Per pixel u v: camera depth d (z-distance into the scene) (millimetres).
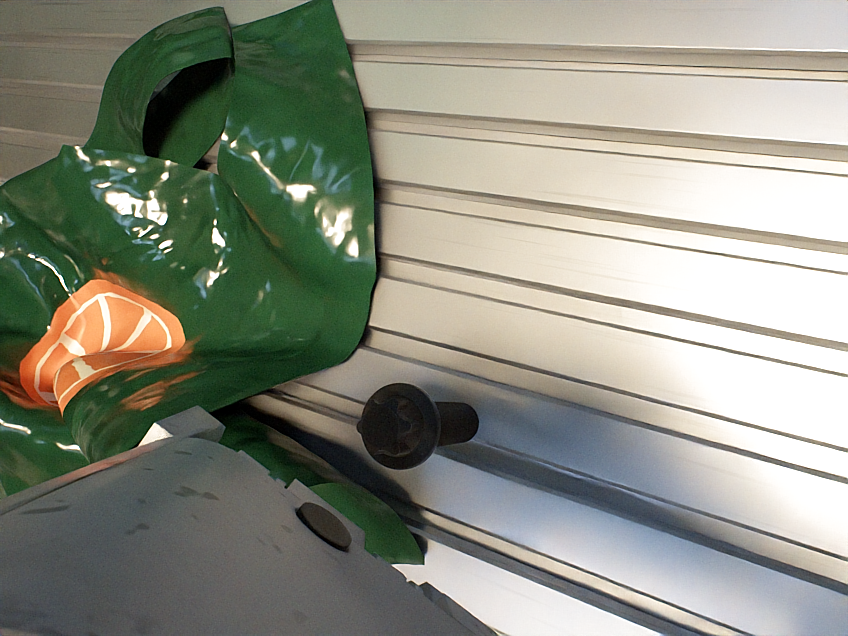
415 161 268
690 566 204
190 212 290
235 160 249
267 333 284
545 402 231
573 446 224
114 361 279
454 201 271
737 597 197
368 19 289
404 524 228
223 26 307
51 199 286
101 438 212
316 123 259
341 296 265
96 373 264
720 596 199
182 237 291
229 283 297
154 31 319
